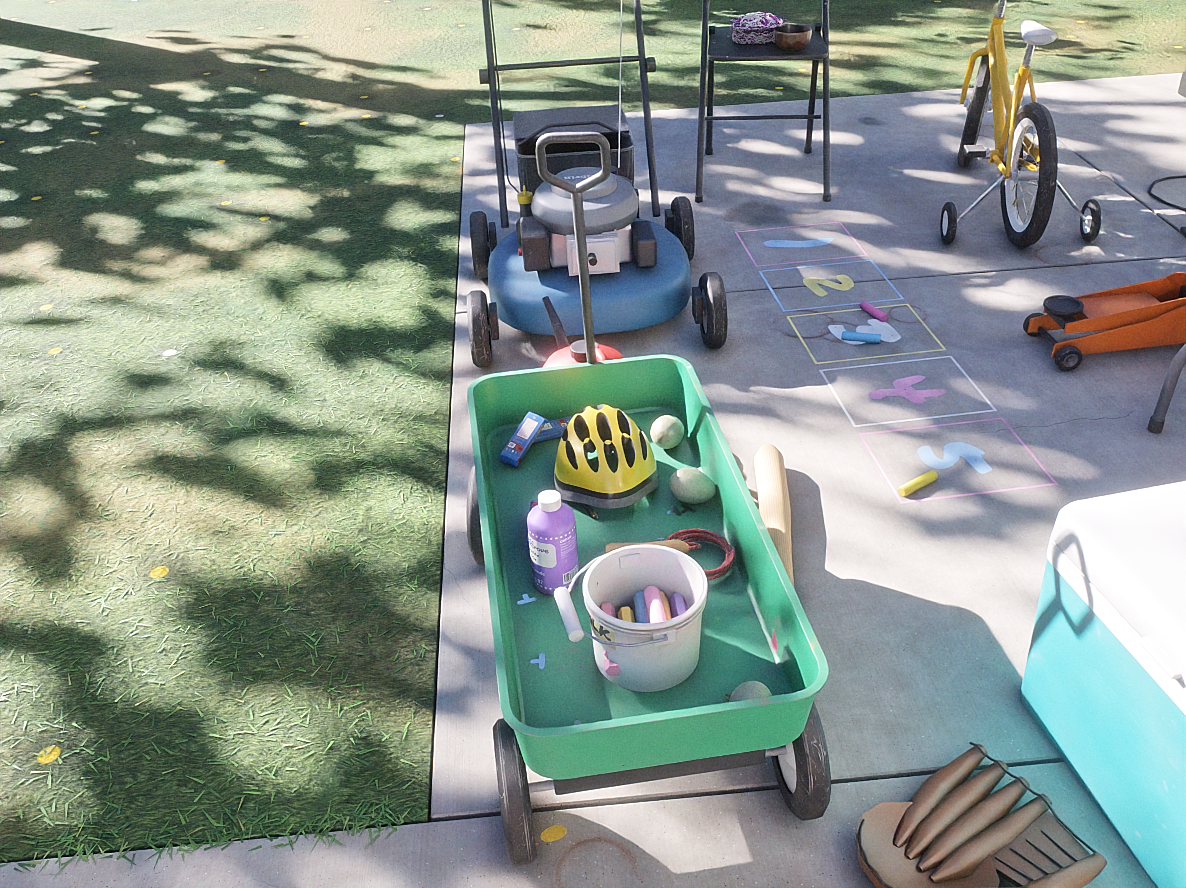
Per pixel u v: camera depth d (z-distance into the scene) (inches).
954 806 61.65
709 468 74.33
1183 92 81.78
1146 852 59.06
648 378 81.88
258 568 84.37
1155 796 57.37
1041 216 117.36
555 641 62.97
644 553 61.76
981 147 128.27
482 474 69.91
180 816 65.53
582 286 75.00
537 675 60.83
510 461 77.16
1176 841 56.27
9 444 100.88
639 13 126.75
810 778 58.87
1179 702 54.00
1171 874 57.19
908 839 60.81
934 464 91.42
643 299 107.14
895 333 110.19
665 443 77.15
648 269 110.48
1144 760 57.78
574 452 77.10
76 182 158.61
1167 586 56.39
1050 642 64.97
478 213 122.10
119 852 63.69
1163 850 57.51
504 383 80.43
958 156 143.45
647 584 62.88
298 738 70.18
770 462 88.73
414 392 105.06
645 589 61.47
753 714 53.80
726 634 62.78
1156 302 103.85
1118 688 58.96
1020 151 130.42
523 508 73.55
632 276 109.31
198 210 147.06
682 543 68.09
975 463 91.26
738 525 68.00
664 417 77.71
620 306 106.71
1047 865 58.10
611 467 77.00
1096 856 57.60
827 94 138.96
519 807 57.34
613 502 70.93
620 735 53.24
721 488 71.55
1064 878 56.53
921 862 59.45
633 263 111.55
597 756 54.06
